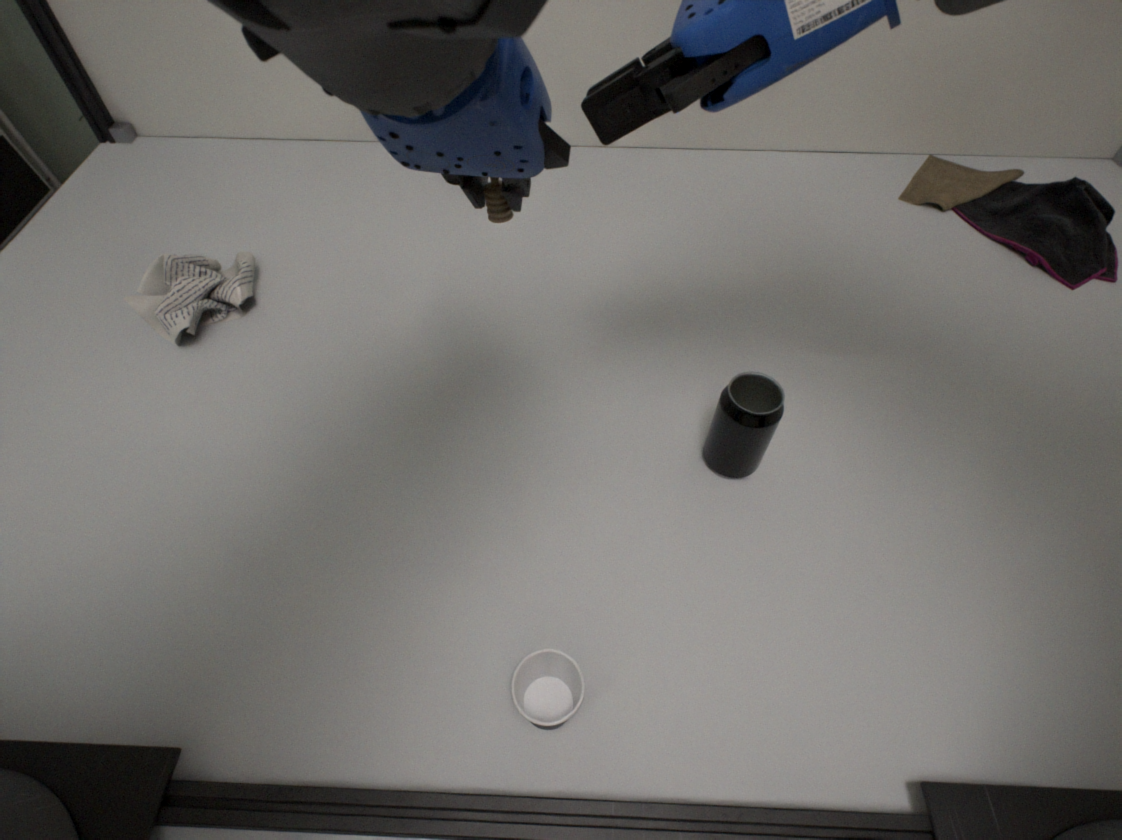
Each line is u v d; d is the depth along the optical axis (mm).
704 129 1117
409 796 499
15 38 1686
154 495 701
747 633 609
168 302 807
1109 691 577
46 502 695
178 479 714
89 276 927
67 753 511
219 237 984
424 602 627
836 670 588
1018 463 729
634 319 874
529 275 931
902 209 1034
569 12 980
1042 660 594
